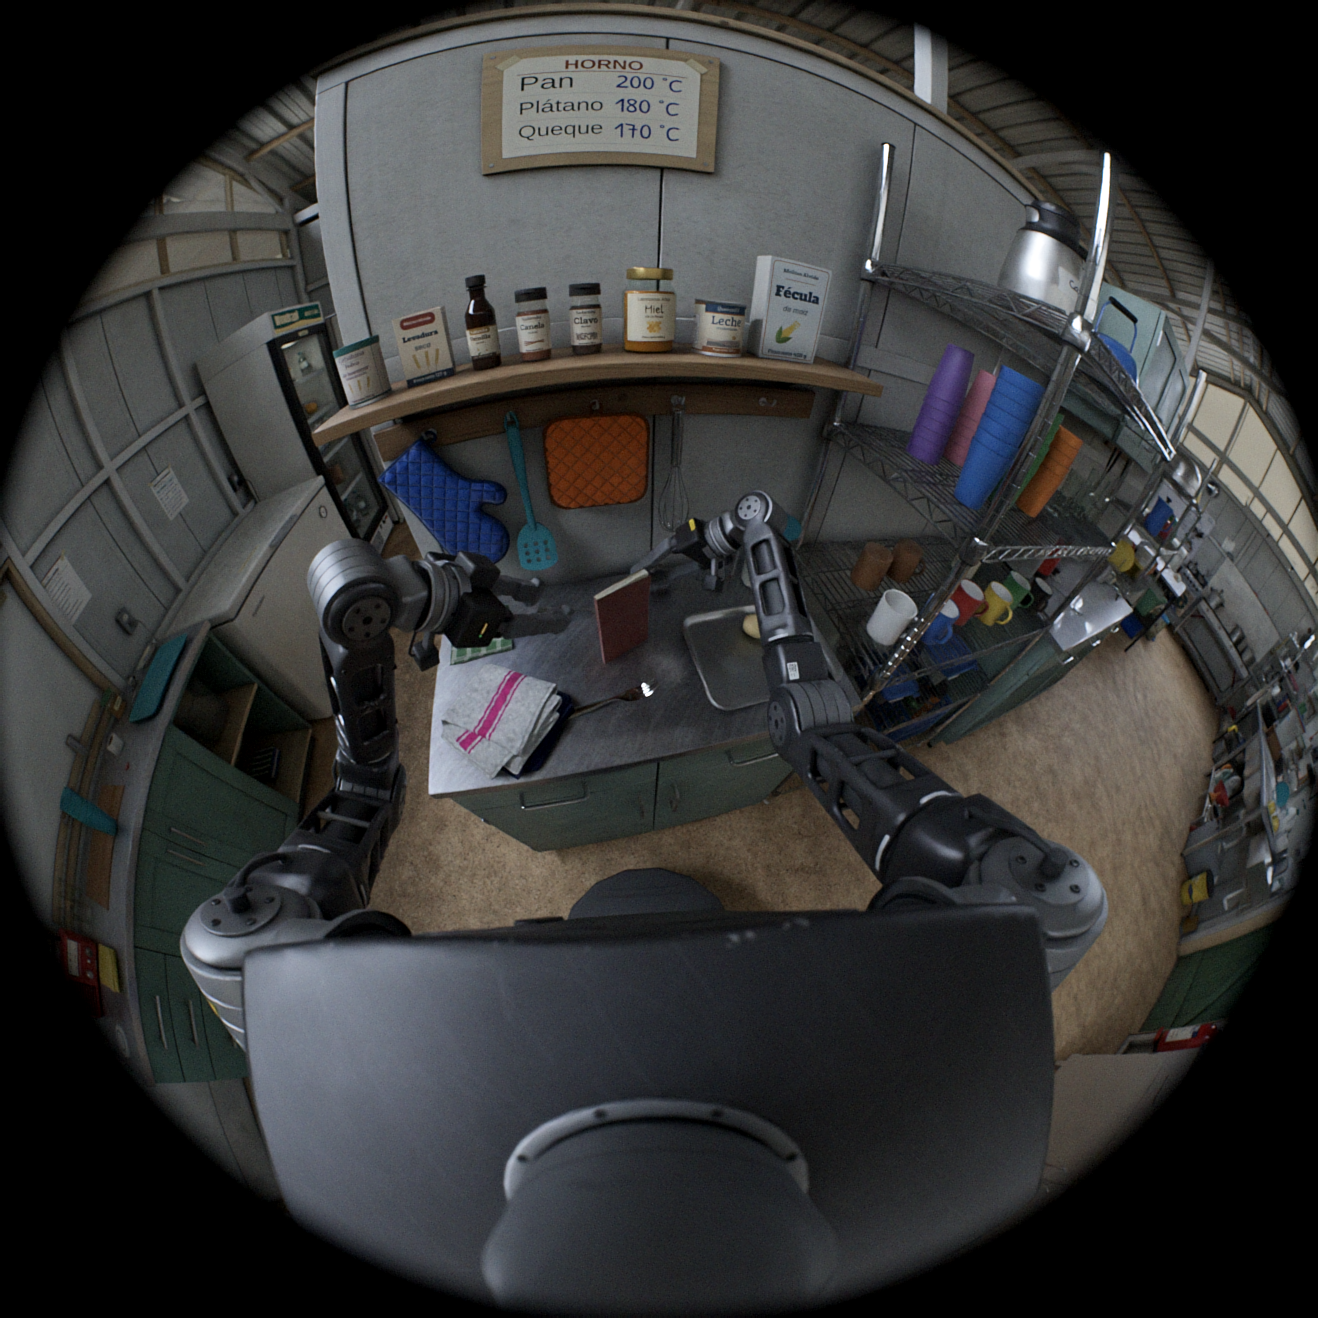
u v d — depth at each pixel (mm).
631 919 149
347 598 205
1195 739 1352
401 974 67
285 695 1291
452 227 278
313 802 1266
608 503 707
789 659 447
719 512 847
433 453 532
